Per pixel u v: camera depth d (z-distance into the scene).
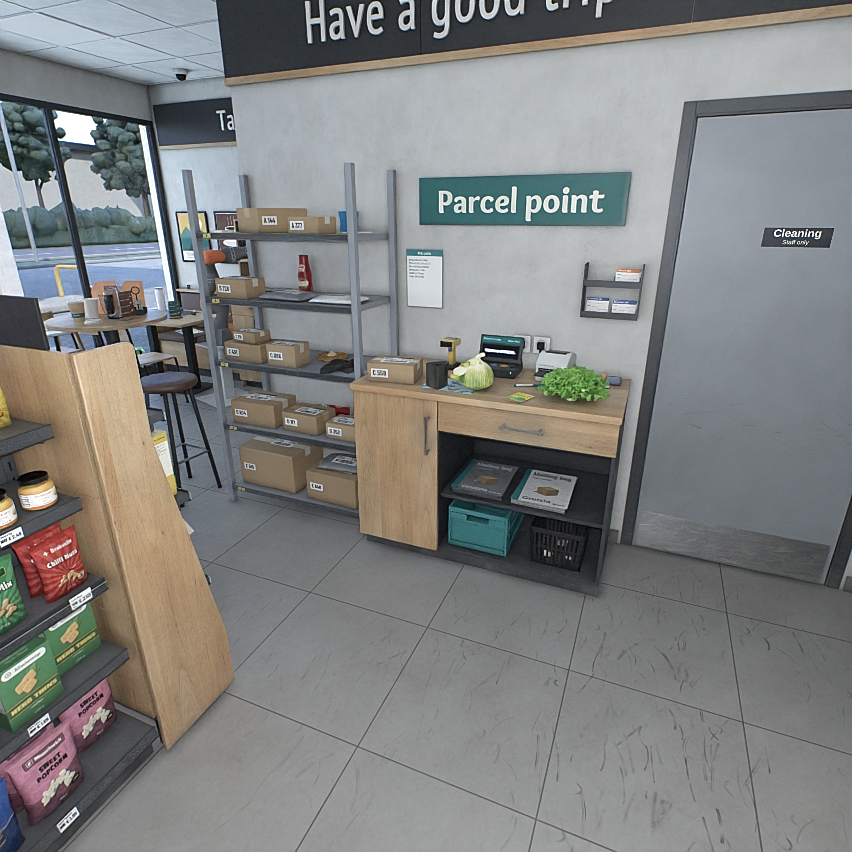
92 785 1.525
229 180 5.484
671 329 2.459
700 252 2.316
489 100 2.443
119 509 1.467
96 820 1.569
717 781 1.678
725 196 2.217
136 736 1.668
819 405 2.330
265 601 2.463
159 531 1.604
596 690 2.000
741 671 2.084
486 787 1.660
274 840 1.518
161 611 1.653
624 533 2.869
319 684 2.025
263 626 2.312
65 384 1.341
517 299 2.688
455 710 1.919
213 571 2.671
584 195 2.406
